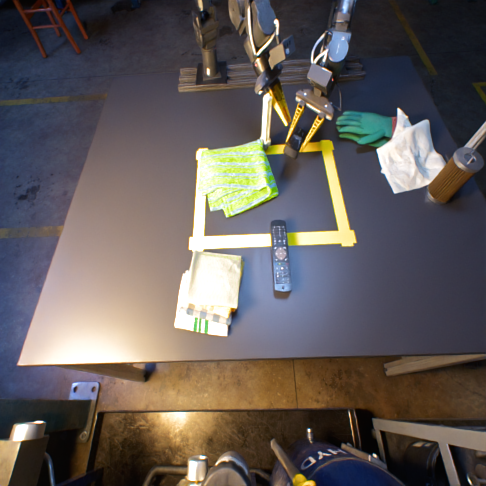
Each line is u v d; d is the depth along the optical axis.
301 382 1.169
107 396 1.187
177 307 0.610
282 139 0.846
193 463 0.475
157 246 0.695
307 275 0.636
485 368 1.153
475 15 2.423
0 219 1.673
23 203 1.721
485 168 1.638
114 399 1.180
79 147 1.930
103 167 0.835
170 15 2.751
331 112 0.697
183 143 0.863
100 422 1.045
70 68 2.408
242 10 0.628
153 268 0.667
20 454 0.548
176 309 0.617
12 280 1.475
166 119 0.921
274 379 1.180
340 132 0.845
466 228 0.668
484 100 1.911
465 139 1.754
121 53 2.473
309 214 0.713
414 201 0.713
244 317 0.599
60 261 0.691
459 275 0.615
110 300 0.636
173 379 1.203
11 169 1.868
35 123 2.082
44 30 2.759
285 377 1.181
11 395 1.212
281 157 0.811
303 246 0.671
